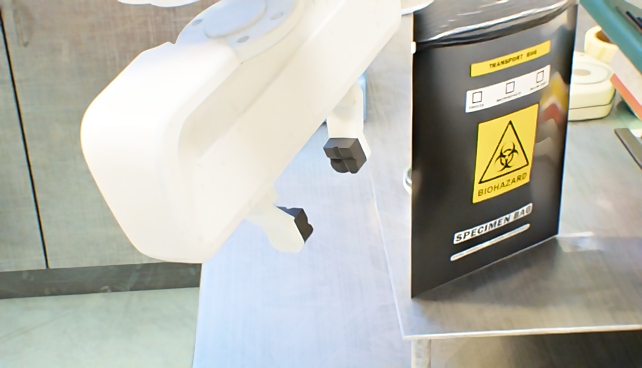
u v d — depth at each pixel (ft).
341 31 1.685
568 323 2.381
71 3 6.954
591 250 2.655
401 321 2.406
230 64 1.433
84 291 8.241
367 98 4.086
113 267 8.153
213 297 2.879
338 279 2.938
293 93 1.595
